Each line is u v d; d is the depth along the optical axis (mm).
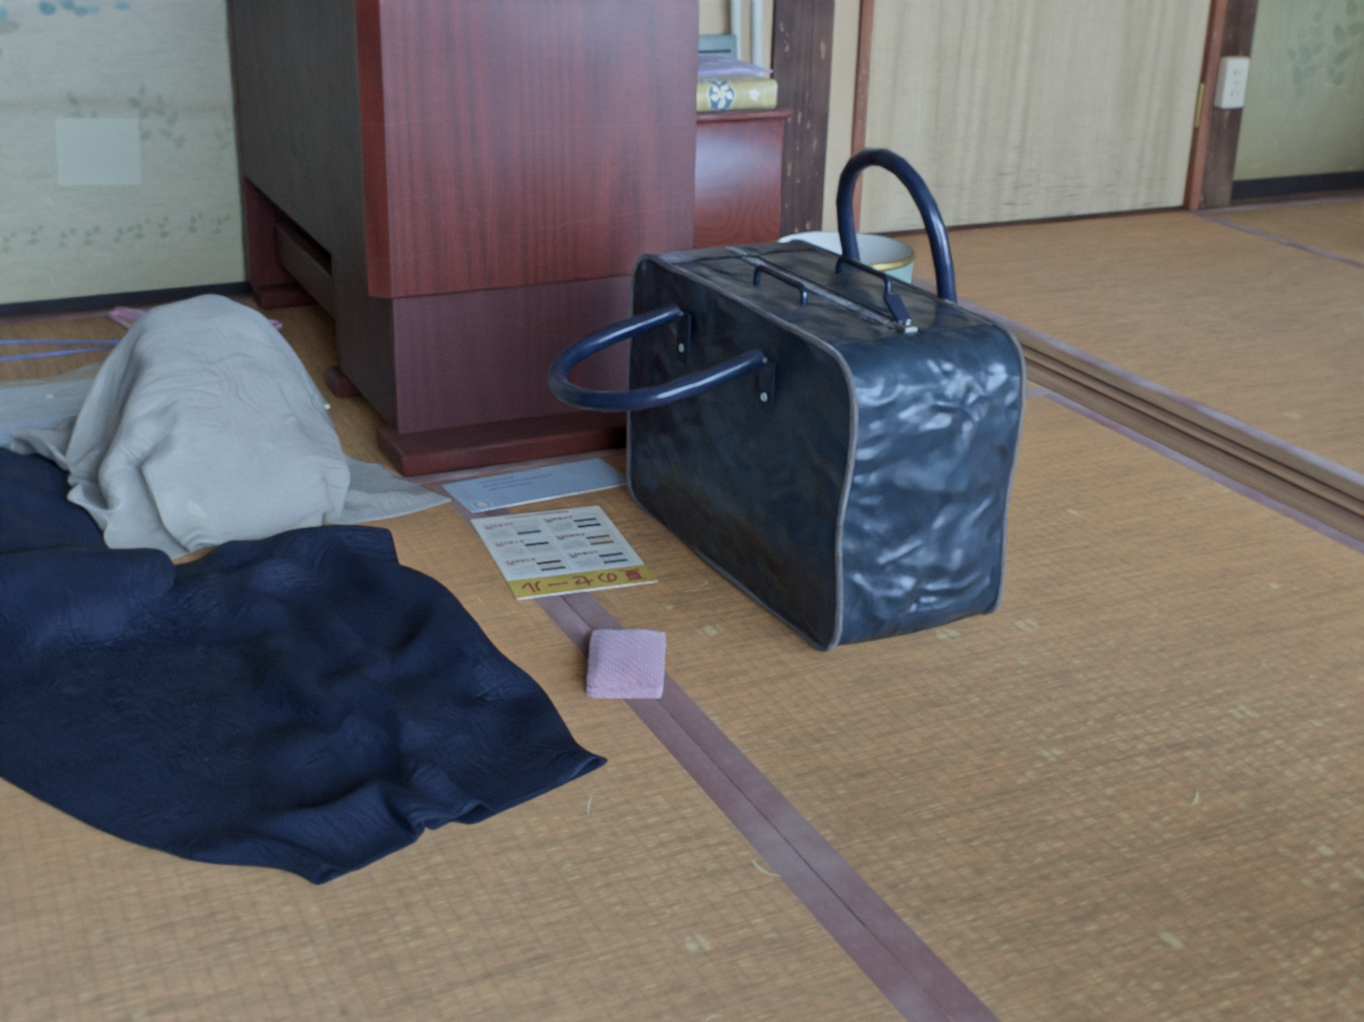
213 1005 1097
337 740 1373
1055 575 1756
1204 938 1186
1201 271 2980
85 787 1327
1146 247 3140
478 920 1188
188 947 1152
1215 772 1396
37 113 2466
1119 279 2911
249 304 2638
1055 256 3054
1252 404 2295
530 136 1932
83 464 1846
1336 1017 1110
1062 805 1344
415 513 1870
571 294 2048
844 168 1701
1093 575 1758
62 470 1878
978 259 3018
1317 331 2639
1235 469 2057
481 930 1177
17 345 2413
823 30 2944
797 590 1586
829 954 1161
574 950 1159
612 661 1506
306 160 2165
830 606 1542
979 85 3141
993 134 3194
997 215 3266
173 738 1400
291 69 2169
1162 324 2653
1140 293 2826
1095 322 2654
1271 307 2765
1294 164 3605
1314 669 1571
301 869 1218
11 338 2443
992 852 1280
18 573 1550
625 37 1939
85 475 1837
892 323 1557
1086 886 1242
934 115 3123
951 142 3160
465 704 1440
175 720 1427
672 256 1769
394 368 1988
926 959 1156
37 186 2502
